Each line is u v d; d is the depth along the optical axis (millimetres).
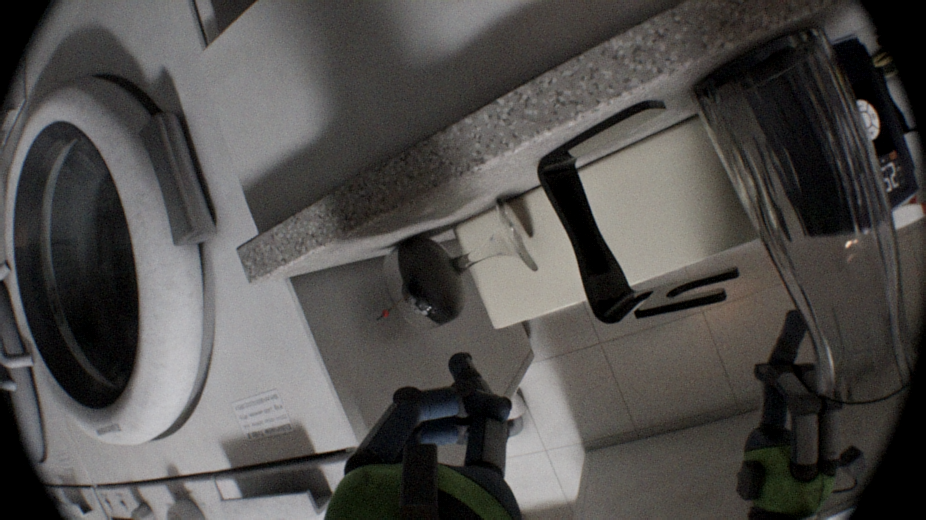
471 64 244
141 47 389
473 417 249
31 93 510
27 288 492
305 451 362
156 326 352
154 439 461
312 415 353
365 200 253
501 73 238
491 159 221
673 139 361
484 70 242
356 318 403
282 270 287
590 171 391
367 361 393
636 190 378
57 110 387
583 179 394
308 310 353
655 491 639
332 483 349
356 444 341
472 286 690
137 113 366
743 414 729
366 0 264
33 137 425
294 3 286
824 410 275
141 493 489
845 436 532
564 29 222
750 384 725
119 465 510
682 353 766
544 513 908
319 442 354
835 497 437
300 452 364
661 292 258
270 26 296
